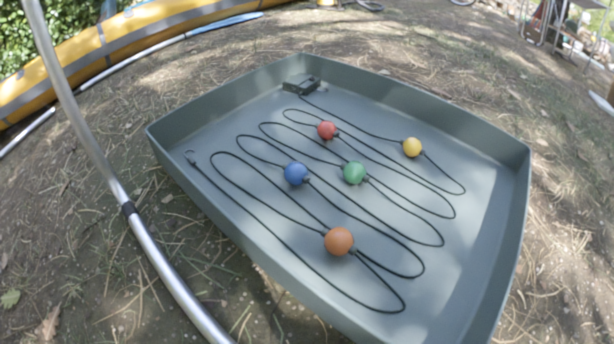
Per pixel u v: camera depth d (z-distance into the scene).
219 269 0.294
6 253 0.261
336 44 0.849
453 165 0.392
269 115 0.505
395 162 0.398
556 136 0.477
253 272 0.292
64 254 0.288
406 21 1.190
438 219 0.320
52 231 0.318
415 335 0.219
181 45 1.029
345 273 0.279
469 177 0.371
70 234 0.318
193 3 1.049
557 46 2.325
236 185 0.374
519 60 0.991
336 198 0.355
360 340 0.204
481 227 0.304
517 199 0.296
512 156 0.361
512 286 0.241
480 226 0.305
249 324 0.246
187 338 0.229
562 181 0.360
